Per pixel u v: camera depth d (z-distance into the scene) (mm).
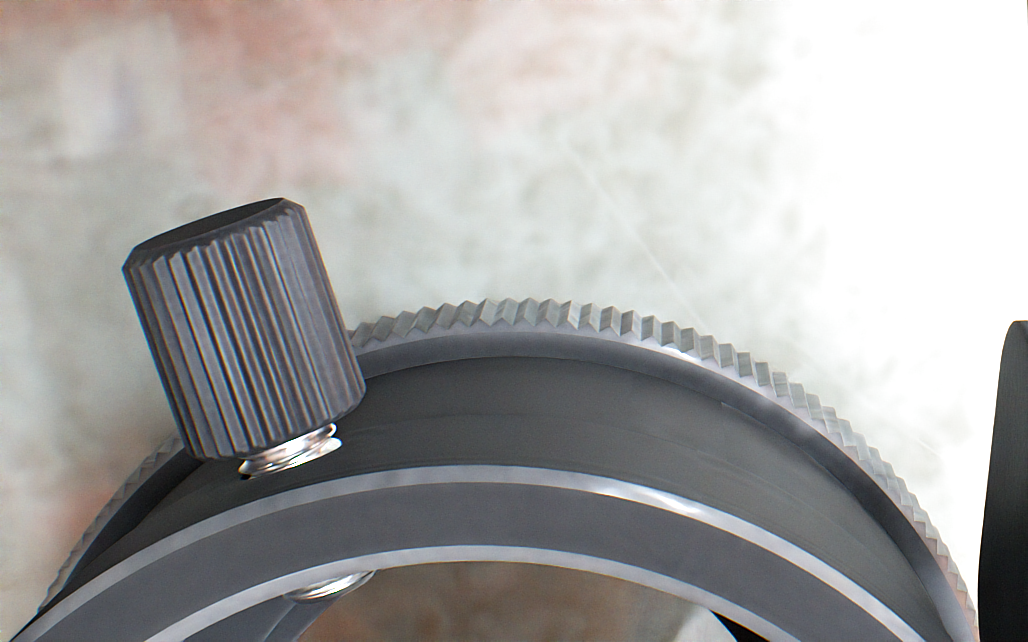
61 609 115
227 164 171
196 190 171
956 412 178
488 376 144
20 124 169
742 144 175
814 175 175
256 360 120
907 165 176
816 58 174
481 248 173
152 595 115
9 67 168
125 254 171
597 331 150
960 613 154
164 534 117
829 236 176
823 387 177
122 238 171
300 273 122
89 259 170
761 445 145
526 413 135
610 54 173
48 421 171
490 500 116
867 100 175
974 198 177
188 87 170
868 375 177
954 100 176
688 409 145
